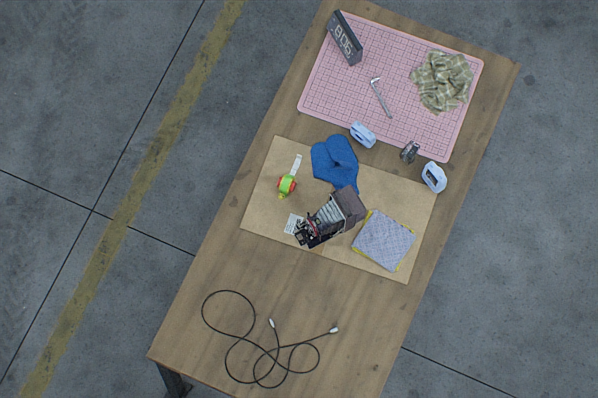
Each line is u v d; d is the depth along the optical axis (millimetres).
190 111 5565
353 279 4518
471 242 5389
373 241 4548
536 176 5493
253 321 4461
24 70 5616
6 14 5705
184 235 5377
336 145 4680
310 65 4791
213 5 5738
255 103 5583
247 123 5551
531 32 5721
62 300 5275
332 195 4457
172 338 4436
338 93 4752
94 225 5385
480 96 4761
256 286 4503
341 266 4533
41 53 5645
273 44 5679
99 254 5343
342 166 4612
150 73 5622
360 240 4548
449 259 5363
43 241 5358
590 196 5467
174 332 4443
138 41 5673
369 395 4382
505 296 5314
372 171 4650
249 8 5736
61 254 5340
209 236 4561
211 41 5678
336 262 4537
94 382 5165
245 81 5617
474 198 5455
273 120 4714
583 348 5247
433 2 5763
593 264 5367
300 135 4696
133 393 5153
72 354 5201
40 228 5377
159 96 5586
